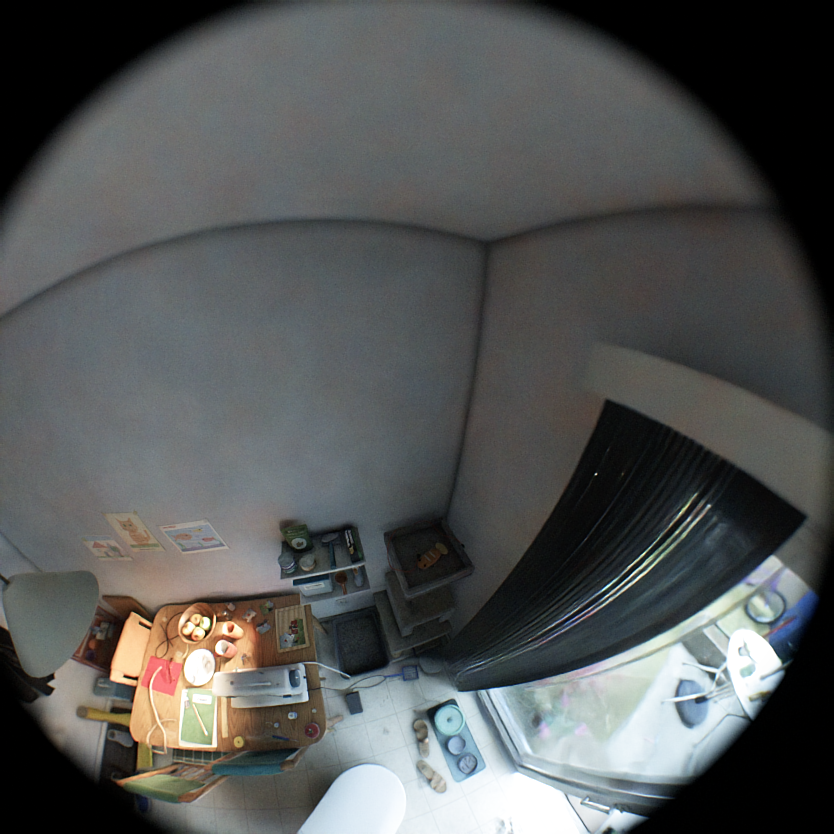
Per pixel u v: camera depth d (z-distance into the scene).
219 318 0.475
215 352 0.512
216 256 0.396
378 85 0.093
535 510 0.615
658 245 0.188
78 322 0.291
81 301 0.273
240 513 0.790
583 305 0.374
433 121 0.144
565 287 0.401
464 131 0.154
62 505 0.445
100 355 0.364
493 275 0.608
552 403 0.519
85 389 0.374
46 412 0.317
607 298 0.318
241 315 0.494
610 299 0.313
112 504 0.557
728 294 0.115
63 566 0.528
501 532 0.786
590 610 0.368
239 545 0.870
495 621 0.718
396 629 1.171
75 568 0.569
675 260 0.173
